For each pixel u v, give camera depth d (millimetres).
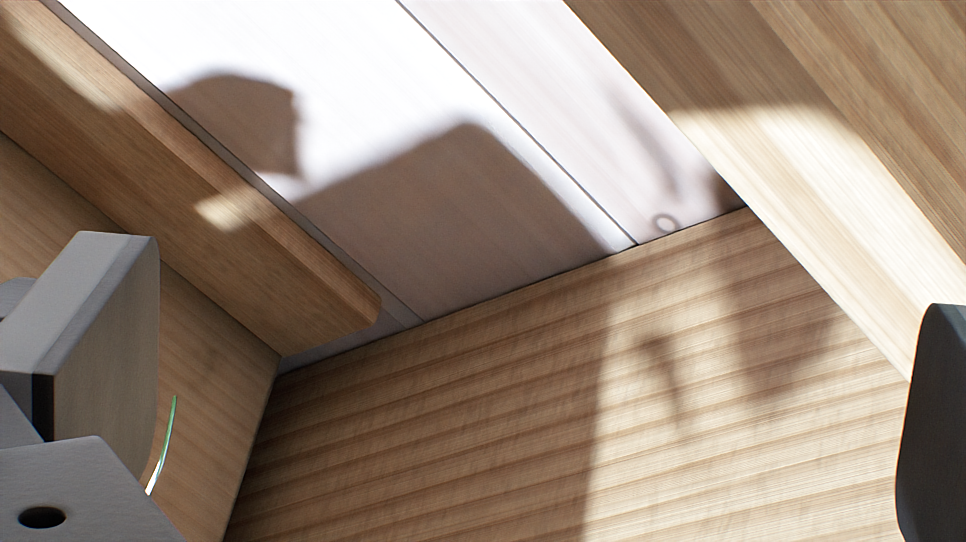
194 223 705
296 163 690
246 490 771
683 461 591
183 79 664
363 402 748
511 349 697
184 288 738
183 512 704
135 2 636
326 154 681
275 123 673
